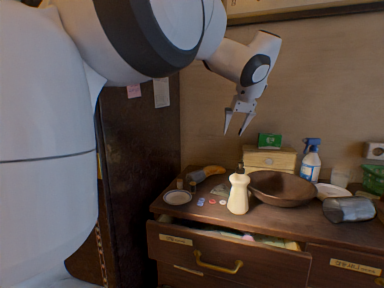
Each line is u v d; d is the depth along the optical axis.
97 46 0.151
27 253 0.121
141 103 0.656
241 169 0.595
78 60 0.151
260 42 0.474
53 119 0.125
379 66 0.741
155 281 0.883
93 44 0.151
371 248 0.479
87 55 0.163
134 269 0.694
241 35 0.858
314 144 0.790
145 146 0.704
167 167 0.919
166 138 0.882
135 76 0.178
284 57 0.829
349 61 0.765
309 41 0.788
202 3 0.168
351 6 0.706
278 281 0.513
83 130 0.149
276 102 0.883
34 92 0.117
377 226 0.559
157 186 0.828
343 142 0.842
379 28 0.714
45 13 0.143
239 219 0.591
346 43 0.754
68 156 0.138
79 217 0.149
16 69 0.111
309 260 0.472
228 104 0.951
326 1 0.730
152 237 0.614
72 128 0.138
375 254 0.479
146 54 0.142
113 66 0.165
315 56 0.795
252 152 0.848
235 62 0.468
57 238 0.134
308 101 0.843
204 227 0.770
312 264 0.529
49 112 0.123
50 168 0.126
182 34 0.145
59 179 0.131
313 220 0.586
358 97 0.786
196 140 1.052
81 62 0.158
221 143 1.012
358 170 0.851
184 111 1.031
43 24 0.125
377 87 0.759
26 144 0.115
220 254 0.549
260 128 0.933
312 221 0.581
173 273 0.701
